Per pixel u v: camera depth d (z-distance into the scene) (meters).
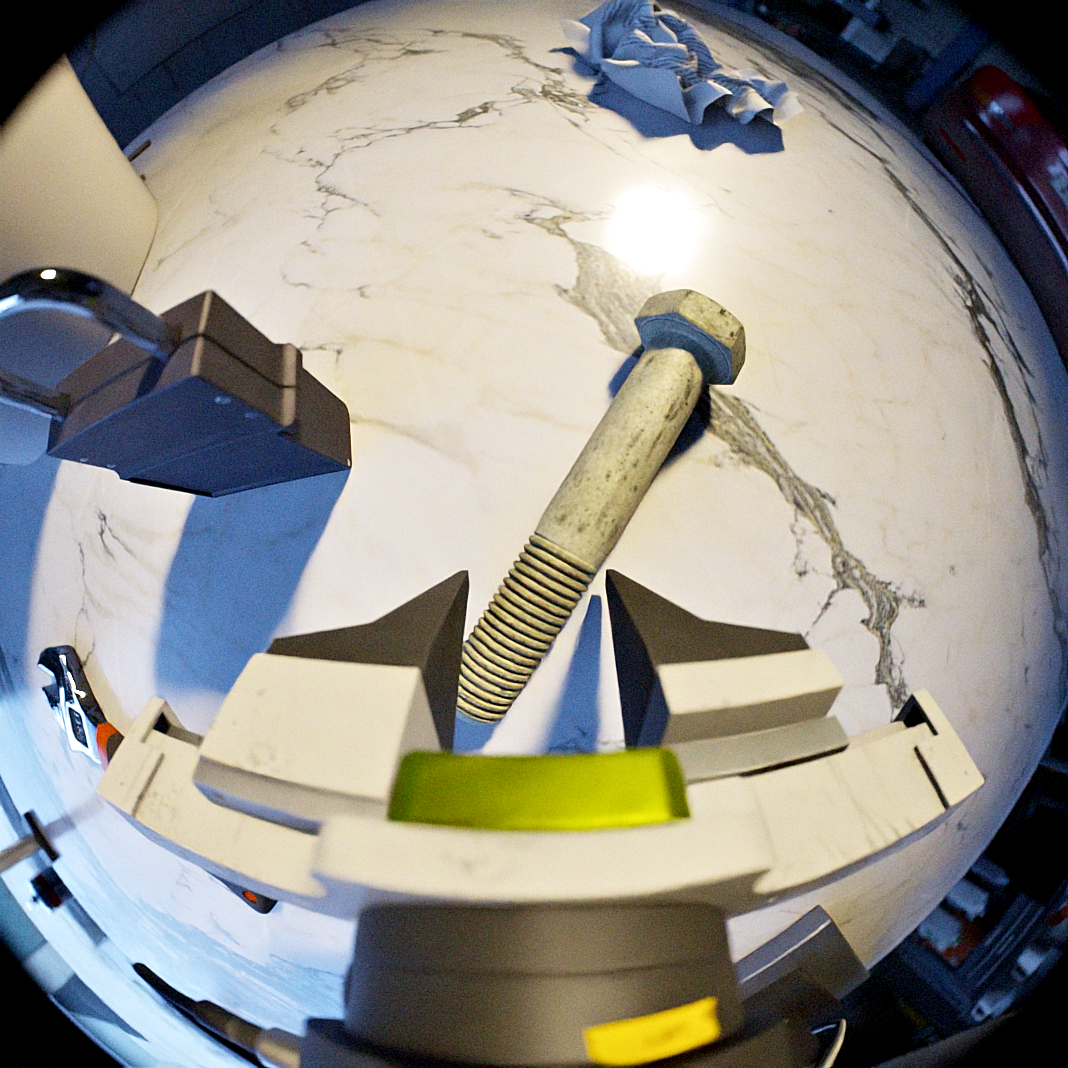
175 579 0.135
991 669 0.156
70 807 0.118
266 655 0.075
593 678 0.143
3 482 0.124
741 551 0.147
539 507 0.144
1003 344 0.168
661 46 0.123
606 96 0.155
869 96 0.182
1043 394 0.172
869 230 0.161
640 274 0.150
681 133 0.156
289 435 0.095
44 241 0.051
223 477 0.117
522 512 0.144
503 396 0.145
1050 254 0.382
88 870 0.113
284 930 0.129
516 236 0.148
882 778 0.055
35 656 0.124
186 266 0.139
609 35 0.135
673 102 0.141
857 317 0.156
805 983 0.109
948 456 0.157
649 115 0.155
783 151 0.160
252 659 0.073
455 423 0.144
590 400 0.146
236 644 0.136
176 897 0.124
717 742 0.070
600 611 0.144
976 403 0.161
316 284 0.143
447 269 0.146
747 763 0.065
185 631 0.135
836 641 0.149
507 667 0.119
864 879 0.147
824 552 0.150
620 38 0.137
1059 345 0.587
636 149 0.153
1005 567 0.159
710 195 0.154
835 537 0.150
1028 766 0.161
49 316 0.080
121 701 0.130
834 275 0.156
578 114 0.153
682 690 0.070
